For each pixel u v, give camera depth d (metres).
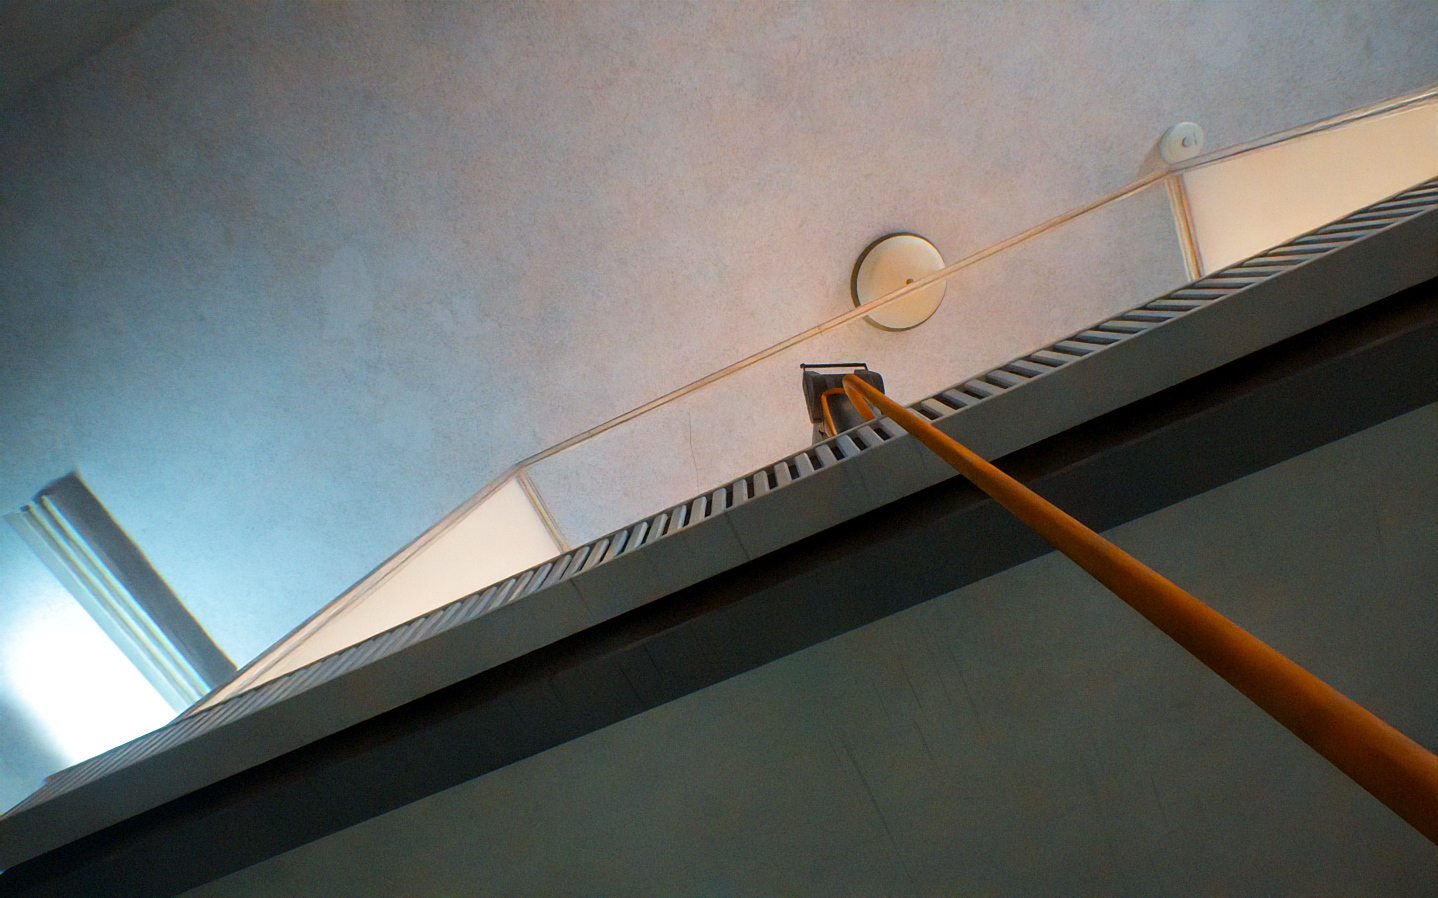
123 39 1.813
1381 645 0.319
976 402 0.259
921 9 1.796
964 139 1.893
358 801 0.298
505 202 1.942
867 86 1.852
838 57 1.830
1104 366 0.252
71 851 0.338
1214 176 0.977
